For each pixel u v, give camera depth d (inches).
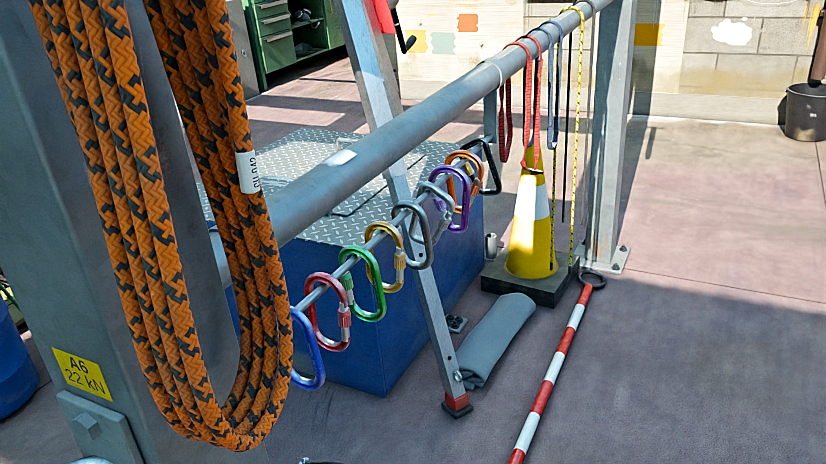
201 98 15.18
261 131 164.21
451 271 82.76
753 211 104.25
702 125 143.78
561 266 88.16
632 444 62.02
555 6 151.05
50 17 11.30
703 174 119.17
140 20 14.71
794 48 132.48
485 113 42.44
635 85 150.76
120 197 12.42
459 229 38.72
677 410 65.64
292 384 73.72
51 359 17.51
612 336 77.42
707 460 59.63
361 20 60.31
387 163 28.72
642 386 69.20
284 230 22.52
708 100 144.85
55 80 13.10
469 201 37.56
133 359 16.05
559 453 61.67
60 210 13.76
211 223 70.47
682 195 111.65
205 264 17.83
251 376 18.57
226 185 16.50
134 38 14.64
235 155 14.81
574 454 61.43
